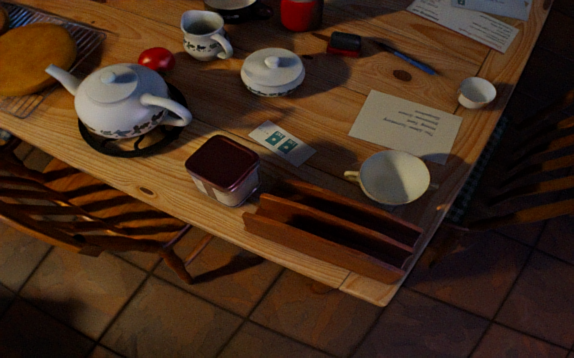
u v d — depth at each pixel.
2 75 0.845
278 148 0.846
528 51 0.945
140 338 1.415
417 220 0.799
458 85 0.904
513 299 1.471
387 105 0.882
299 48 0.932
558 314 1.446
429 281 1.499
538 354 1.392
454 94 0.896
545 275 1.502
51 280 1.480
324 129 0.863
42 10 0.980
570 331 1.420
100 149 0.820
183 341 1.416
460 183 0.825
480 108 0.861
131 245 0.875
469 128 0.868
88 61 0.920
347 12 0.972
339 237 0.772
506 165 1.174
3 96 0.888
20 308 1.436
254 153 0.717
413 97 0.891
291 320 1.449
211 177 0.703
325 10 0.973
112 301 1.460
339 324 1.445
